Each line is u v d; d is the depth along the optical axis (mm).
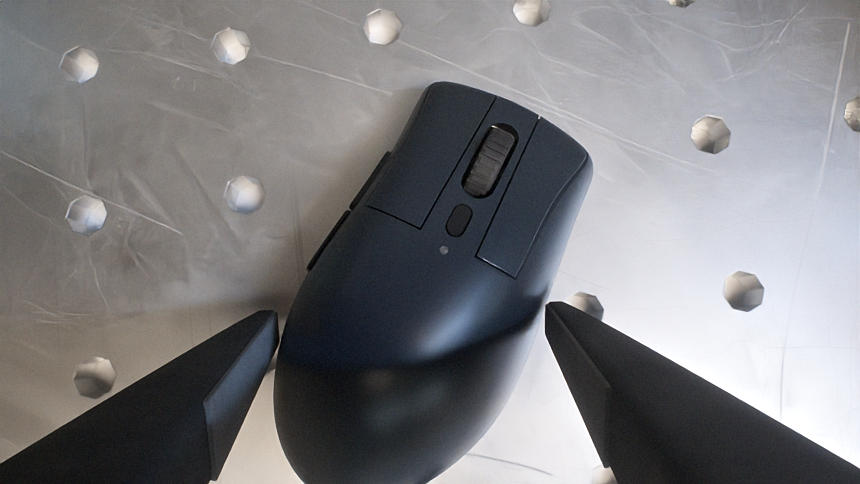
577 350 148
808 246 205
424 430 164
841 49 216
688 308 202
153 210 208
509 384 179
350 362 158
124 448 104
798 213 207
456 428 169
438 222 168
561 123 212
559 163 185
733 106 213
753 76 214
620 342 149
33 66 216
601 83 214
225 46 226
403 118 213
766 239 206
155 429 111
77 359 201
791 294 203
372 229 167
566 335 159
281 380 172
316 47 217
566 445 196
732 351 200
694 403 115
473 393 166
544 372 199
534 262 175
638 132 211
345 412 160
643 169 210
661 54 216
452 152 178
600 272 204
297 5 219
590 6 219
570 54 216
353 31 218
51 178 210
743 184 209
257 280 204
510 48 216
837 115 212
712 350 200
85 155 211
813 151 210
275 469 195
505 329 169
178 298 204
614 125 212
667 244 206
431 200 170
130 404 121
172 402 122
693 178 209
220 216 208
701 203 208
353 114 213
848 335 201
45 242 207
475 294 164
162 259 206
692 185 209
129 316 203
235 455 196
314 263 176
